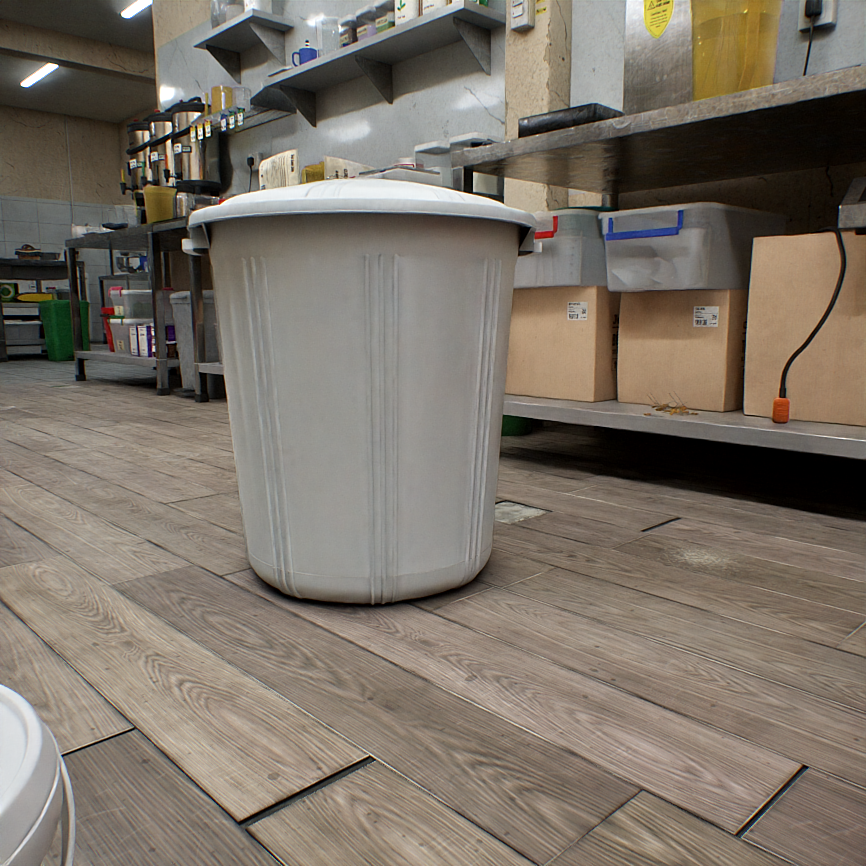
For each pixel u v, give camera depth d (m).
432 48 2.960
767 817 0.613
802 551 1.282
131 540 1.363
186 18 4.335
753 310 1.627
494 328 1.048
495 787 0.654
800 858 0.568
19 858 0.299
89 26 6.742
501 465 2.001
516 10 2.480
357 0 3.270
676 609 1.038
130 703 0.797
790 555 1.262
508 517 1.515
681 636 0.953
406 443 0.991
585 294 1.888
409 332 0.960
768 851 0.576
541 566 1.214
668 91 1.836
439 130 3.008
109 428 2.666
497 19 2.676
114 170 10.239
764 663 0.879
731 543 1.328
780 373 1.602
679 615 1.018
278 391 0.991
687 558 1.249
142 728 0.749
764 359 1.622
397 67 3.139
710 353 1.717
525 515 1.529
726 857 0.569
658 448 2.233
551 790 0.649
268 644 0.936
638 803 0.632
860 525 1.433
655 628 0.977
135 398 3.579
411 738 0.729
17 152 9.431
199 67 4.284
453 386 1.006
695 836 0.592
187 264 4.654
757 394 1.642
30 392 3.869
